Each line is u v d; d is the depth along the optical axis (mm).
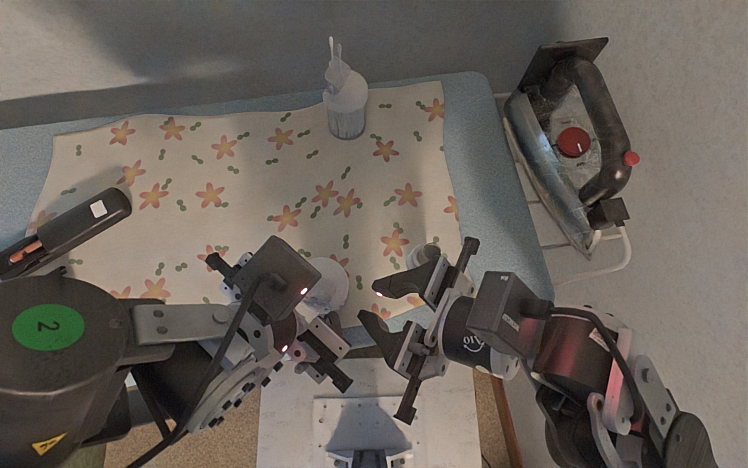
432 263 373
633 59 519
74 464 1068
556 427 322
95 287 211
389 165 563
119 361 193
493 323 244
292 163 562
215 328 233
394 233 530
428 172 559
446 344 327
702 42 422
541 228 832
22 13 508
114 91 658
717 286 447
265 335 296
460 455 805
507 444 1220
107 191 518
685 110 454
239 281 271
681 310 501
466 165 565
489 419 1259
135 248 519
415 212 540
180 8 536
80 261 513
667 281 517
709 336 466
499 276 261
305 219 535
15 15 509
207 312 239
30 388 161
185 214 535
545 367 275
